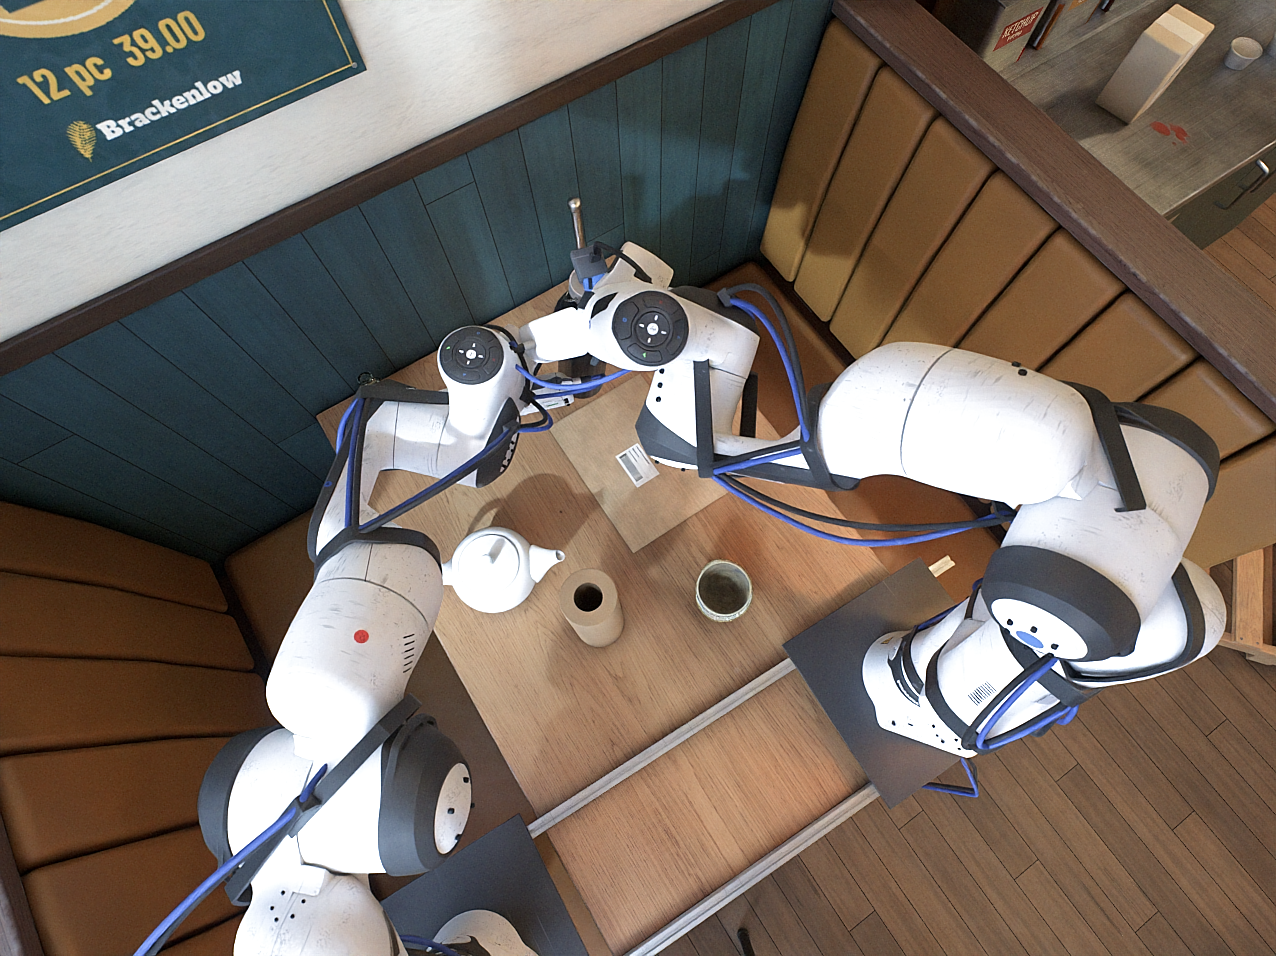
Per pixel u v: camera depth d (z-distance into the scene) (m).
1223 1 1.496
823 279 1.603
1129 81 1.320
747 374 0.721
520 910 1.010
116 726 0.981
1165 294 0.997
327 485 0.678
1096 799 1.773
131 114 0.748
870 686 1.106
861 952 1.656
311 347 1.179
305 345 1.168
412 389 0.775
